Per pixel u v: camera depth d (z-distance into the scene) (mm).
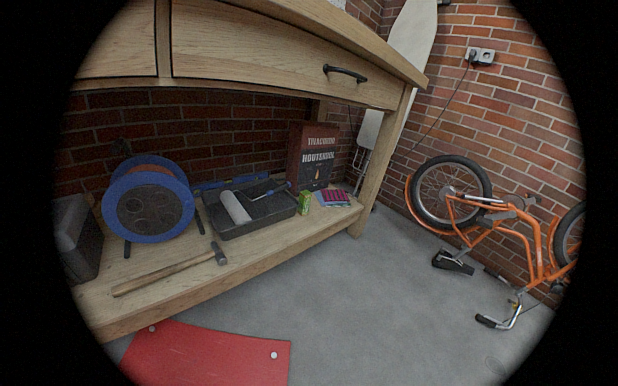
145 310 335
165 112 588
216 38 212
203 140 741
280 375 416
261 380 395
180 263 426
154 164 457
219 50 224
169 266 409
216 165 837
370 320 616
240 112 795
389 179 1346
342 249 933
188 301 422
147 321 350
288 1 207
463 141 914
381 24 1057
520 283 779
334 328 576
